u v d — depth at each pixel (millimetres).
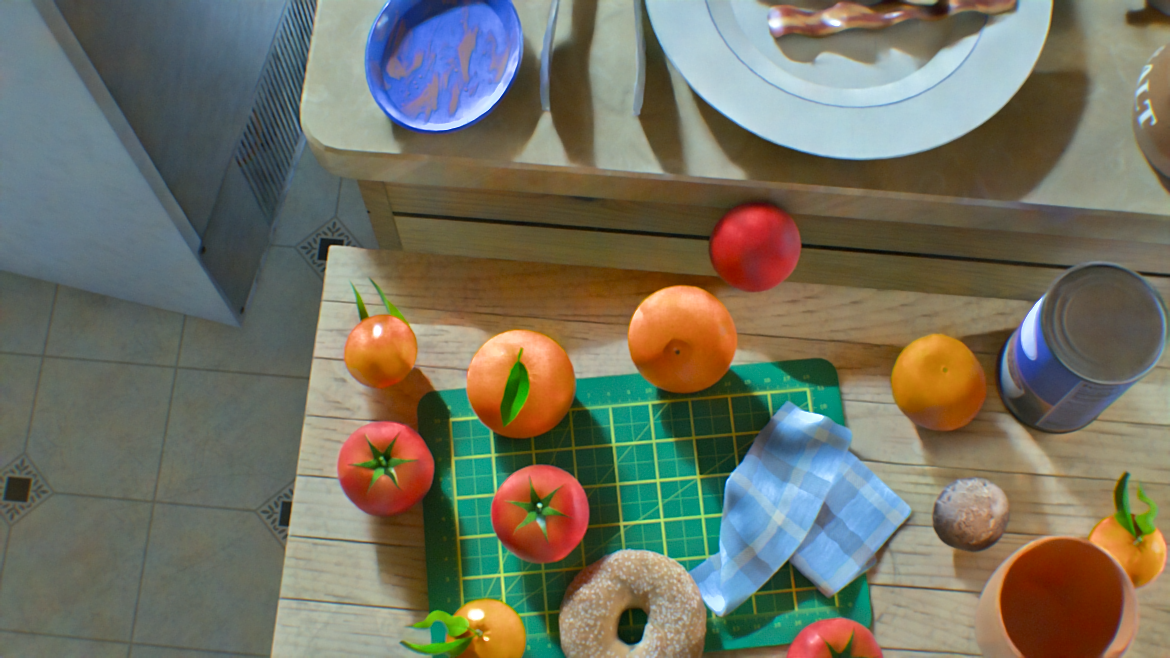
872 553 971
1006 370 985
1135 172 992
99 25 1294
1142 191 988
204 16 1530
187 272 1733
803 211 1022
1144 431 1000
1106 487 988
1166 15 1029
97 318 1920
